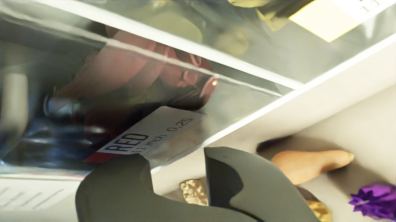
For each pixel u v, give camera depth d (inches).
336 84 18.30
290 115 20.78
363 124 20.82
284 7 6.79
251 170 5.39
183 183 28.40
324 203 21.18
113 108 8.01
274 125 21.67
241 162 5.83
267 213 4.12
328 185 21.33
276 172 5.25
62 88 9.90
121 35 7.65
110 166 6.21
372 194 16.72
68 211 32.65
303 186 22.47
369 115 20.70
